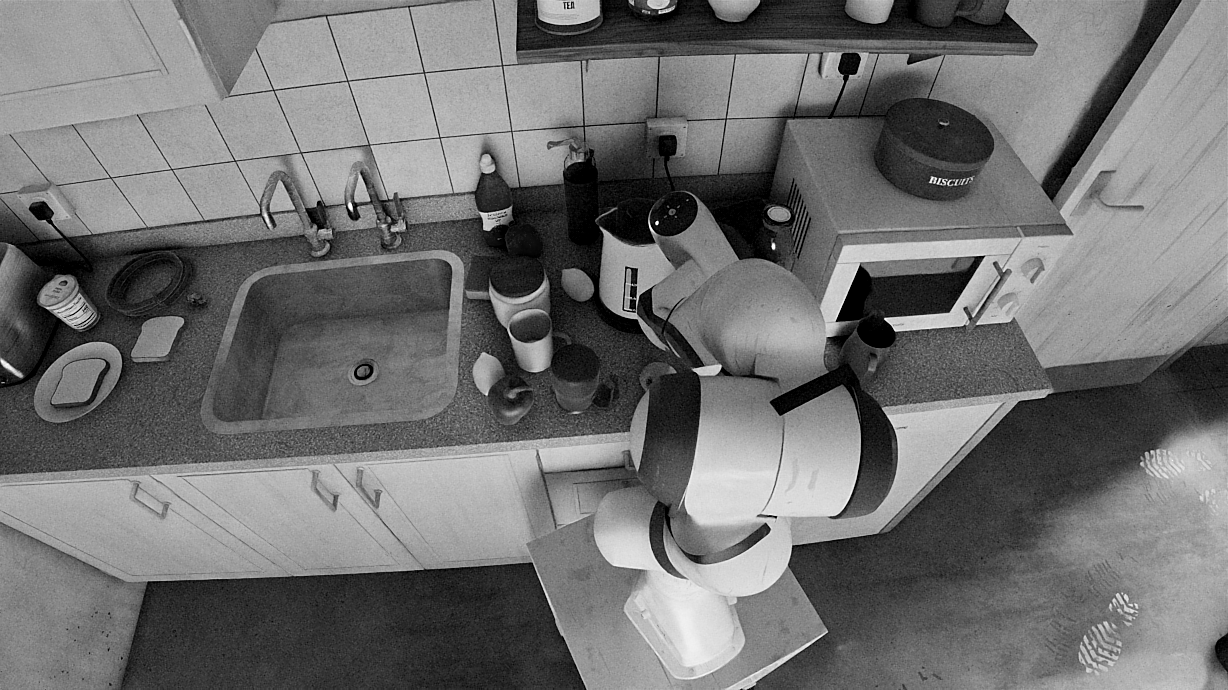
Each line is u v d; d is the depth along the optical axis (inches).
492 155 51.54
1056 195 55.26
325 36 41.34
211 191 50.66
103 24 28.01
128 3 27.36
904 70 47.98
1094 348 76.82
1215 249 61.80
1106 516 75.58
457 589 71.71
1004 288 44.87
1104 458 80.49
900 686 64.87
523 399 42.67
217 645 67.03
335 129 47.59
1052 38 46.37
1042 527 75.04
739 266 23.22
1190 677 63.58
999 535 74.64
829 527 68.75
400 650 67.52
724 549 20.17
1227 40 40.78
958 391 45.60
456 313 49.99
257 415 51.21
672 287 32.94
